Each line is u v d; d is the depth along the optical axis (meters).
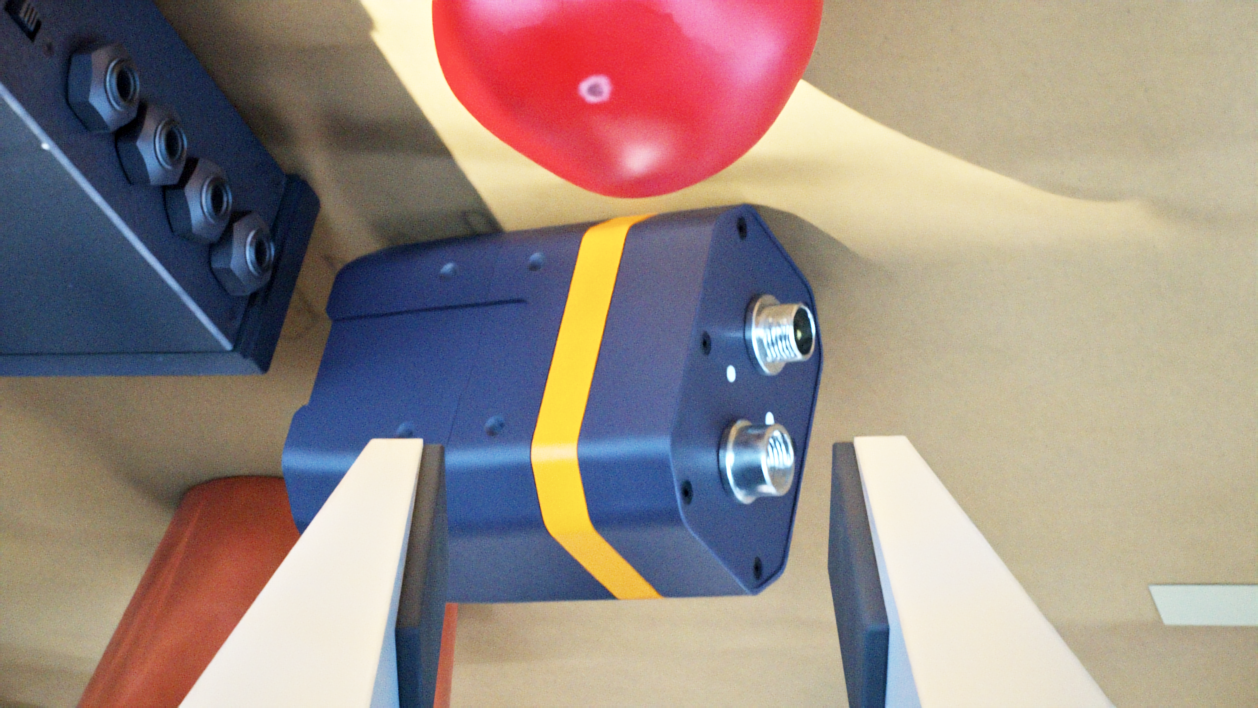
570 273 0.478
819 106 0.449
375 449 0.212
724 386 0.466
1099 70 0.423
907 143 0.454
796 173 0.471
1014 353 0.514
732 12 0.347
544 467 0.457
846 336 0.522
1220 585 0.593
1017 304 0.497
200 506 0.651
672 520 0.447
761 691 0.715
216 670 0.172
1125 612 0.617
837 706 0.714
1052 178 0.455
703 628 0.681
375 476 0.206
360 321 0.502
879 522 0.197
